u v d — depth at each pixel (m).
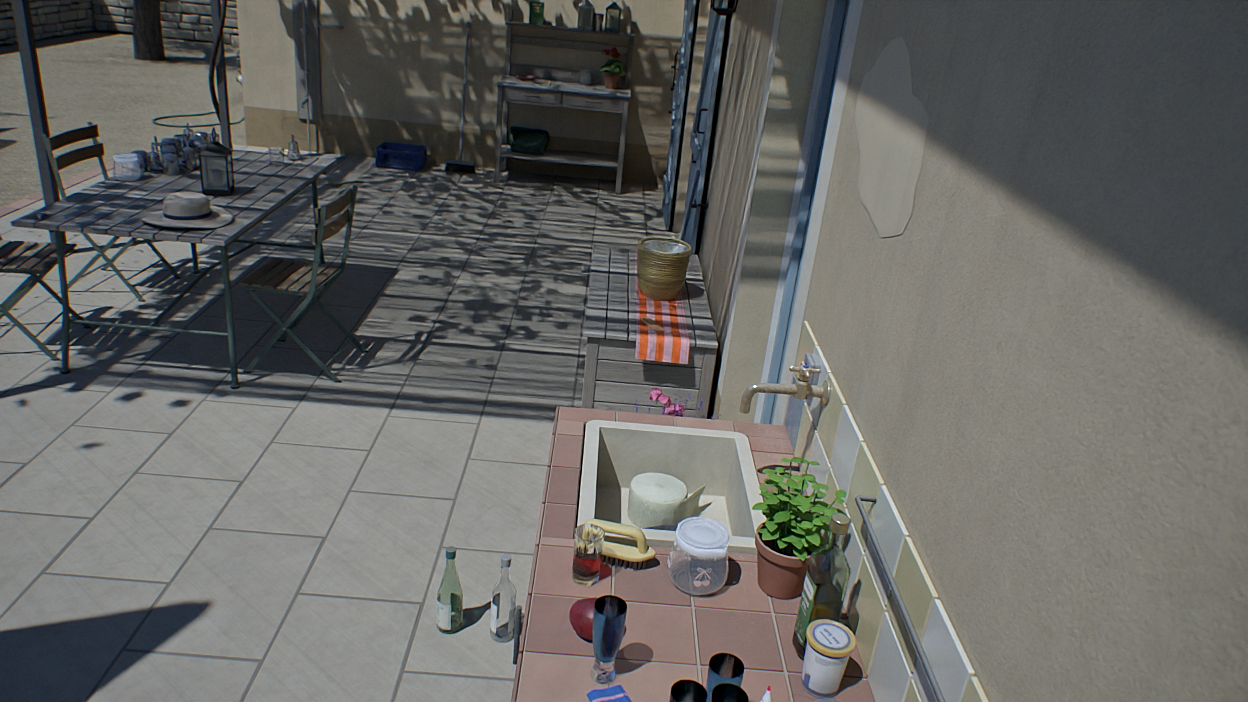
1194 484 0.812
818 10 3.124
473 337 4.944
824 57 3.186
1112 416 0.948
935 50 1.576
